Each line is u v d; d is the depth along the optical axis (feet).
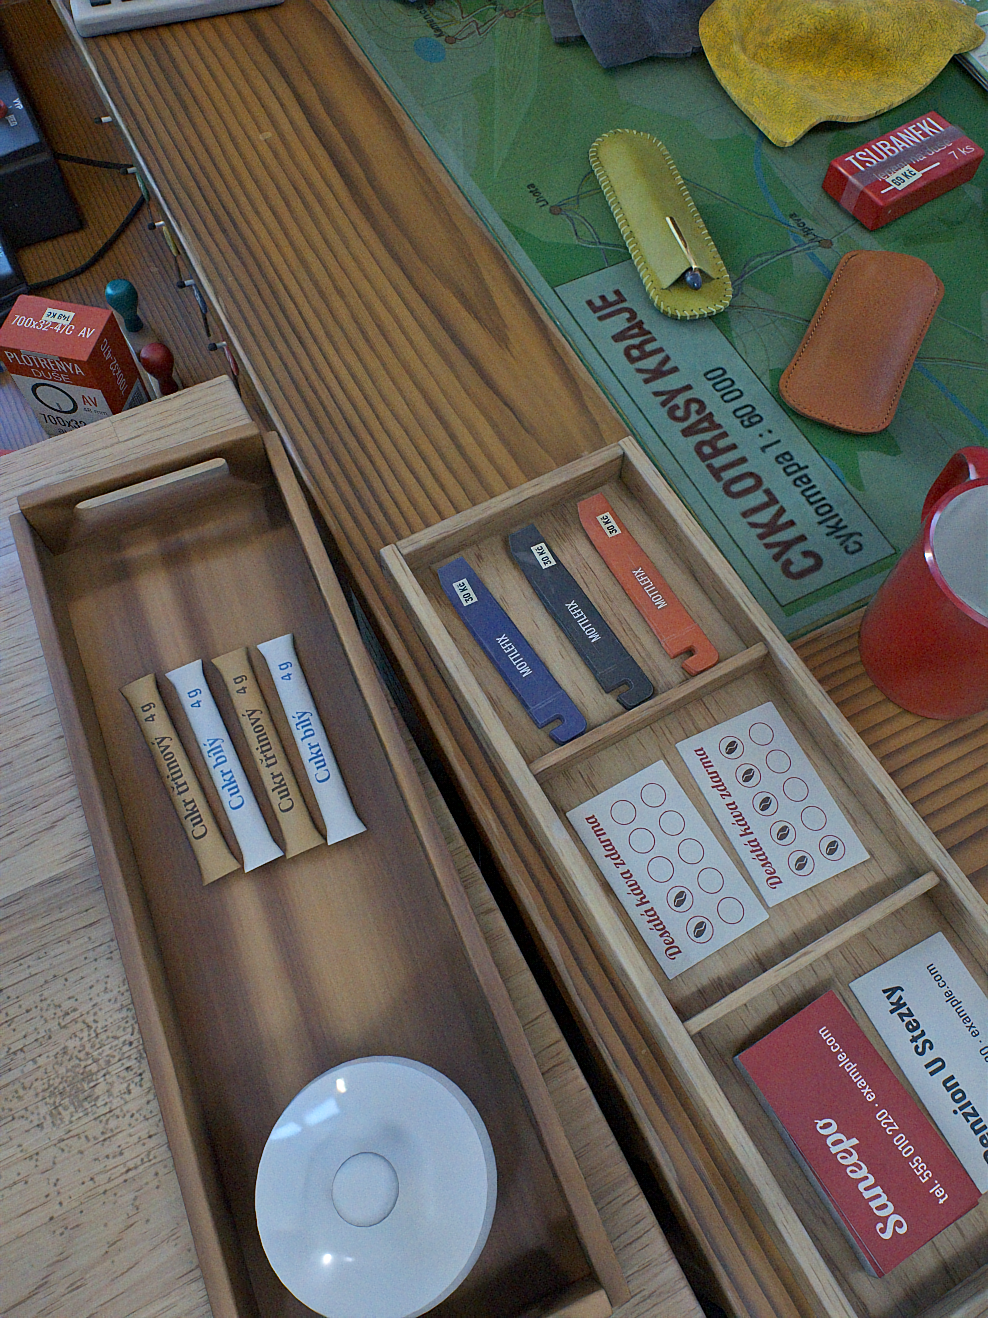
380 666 2.541
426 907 1.480
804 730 1.602
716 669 1.575
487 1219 1.142
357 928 1.466
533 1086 1.279
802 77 2.319
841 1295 1.201
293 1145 1.128
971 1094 1.368
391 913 1.476
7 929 1.486
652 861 1.503
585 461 1.731
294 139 2.226
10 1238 1.313
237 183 2.163
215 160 2.194
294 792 1.530
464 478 1.832
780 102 2.230
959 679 1.487
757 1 2.364
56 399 2.618
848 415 1.892
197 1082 1.374
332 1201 1.094
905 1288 1.272
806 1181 1.323
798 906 1.480
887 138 2.141
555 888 1.508
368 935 1.462
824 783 1.564
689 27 2.369
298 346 1.965
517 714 1.609
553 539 1.754
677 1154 1.353
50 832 1.550
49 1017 1.433
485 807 1.561
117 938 1.354
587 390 1.925
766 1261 1.300
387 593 1.726
